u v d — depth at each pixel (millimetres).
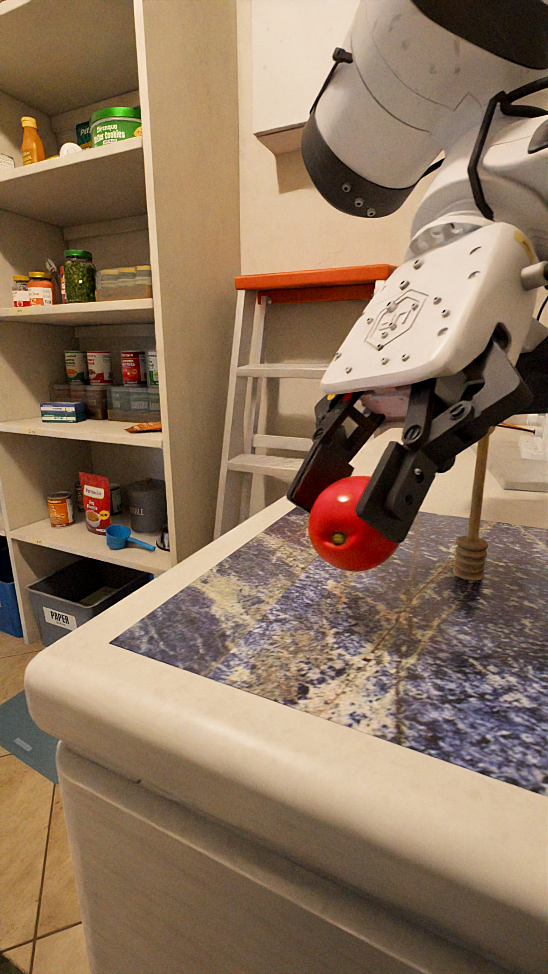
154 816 211
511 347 222
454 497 497
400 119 282
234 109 1205
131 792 223
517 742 178
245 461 1218
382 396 254
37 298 1310
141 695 205
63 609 1497
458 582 306
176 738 189
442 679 213
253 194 1260
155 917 227
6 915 839
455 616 266
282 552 353
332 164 334
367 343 260
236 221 1277
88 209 1361
